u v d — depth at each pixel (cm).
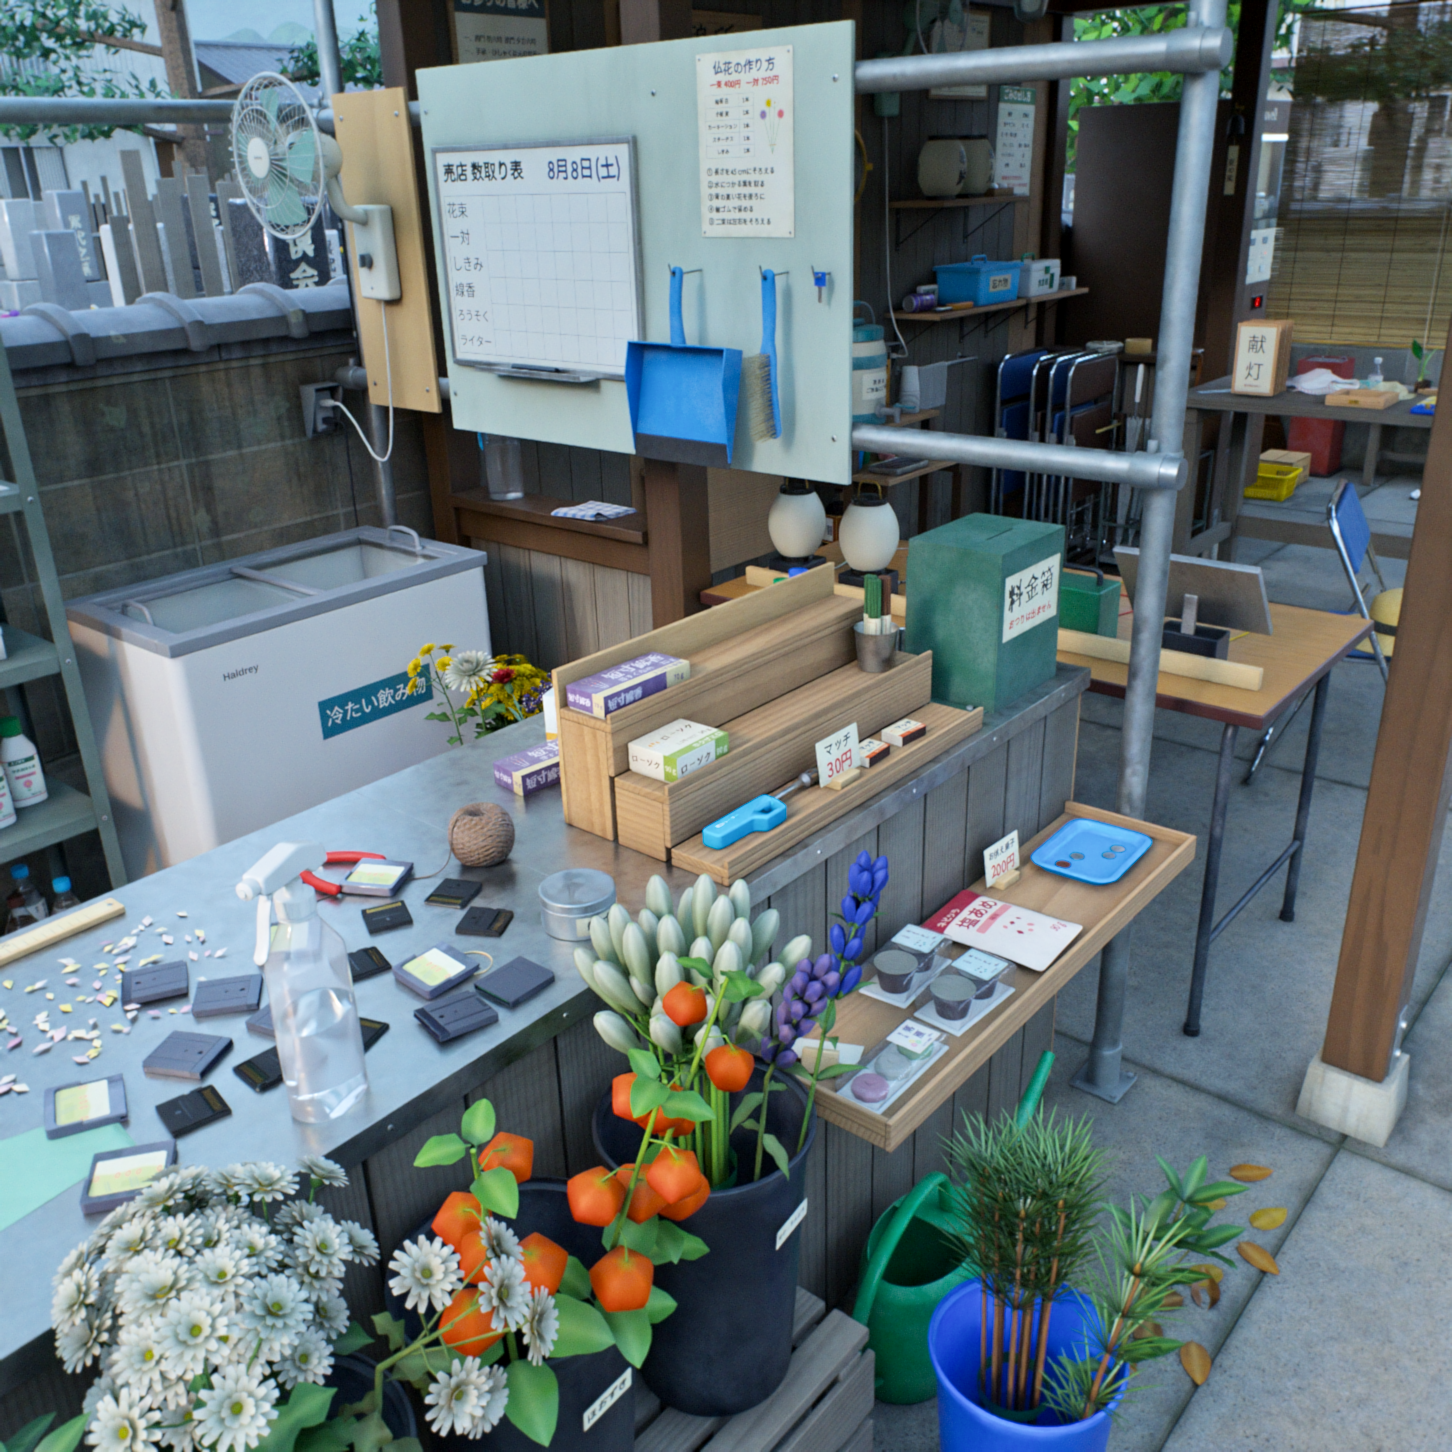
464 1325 98.9
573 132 253.2
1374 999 228.2
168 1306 76.8
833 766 174.1
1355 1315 200.3
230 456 319.7
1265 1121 240.9
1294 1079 251.5
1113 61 186.6
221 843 273.2
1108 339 598.0
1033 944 184.0
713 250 240.4
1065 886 202.7
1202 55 178.9
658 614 313.6
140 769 280.6
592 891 147.0
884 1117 151.6
